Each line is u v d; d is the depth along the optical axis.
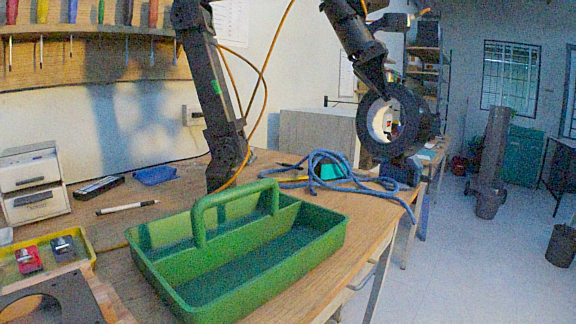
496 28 3.163
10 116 0.448
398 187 0.625
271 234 0.411
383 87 0.402
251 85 1.076
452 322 1.099
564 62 2.554
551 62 2.703
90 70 0.570
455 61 3.756
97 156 0.659
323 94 1.518
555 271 1.293
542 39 2.708
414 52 2.840
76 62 0.535
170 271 0.284
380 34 2.074
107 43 0.586
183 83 0.835
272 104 1.199
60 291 0.189
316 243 0.328
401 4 2.462
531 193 2.852
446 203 2.628
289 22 1.170
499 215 2.274
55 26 0.421
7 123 0.445
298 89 1.326
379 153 0.433
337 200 0.583
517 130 3.030
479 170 2.765
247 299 0.254
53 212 0.417
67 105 0.563
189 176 0.712
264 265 0.351
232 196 0.329
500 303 1.153
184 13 0.402
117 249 0.358
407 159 0.633
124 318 0.223
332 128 0.984
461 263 1.588
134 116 0.727
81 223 0.417
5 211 0.339
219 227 0.446
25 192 0.380
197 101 0.894
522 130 2.978
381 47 0.357
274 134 1.251
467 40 3.533
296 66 1.277
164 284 0.235
